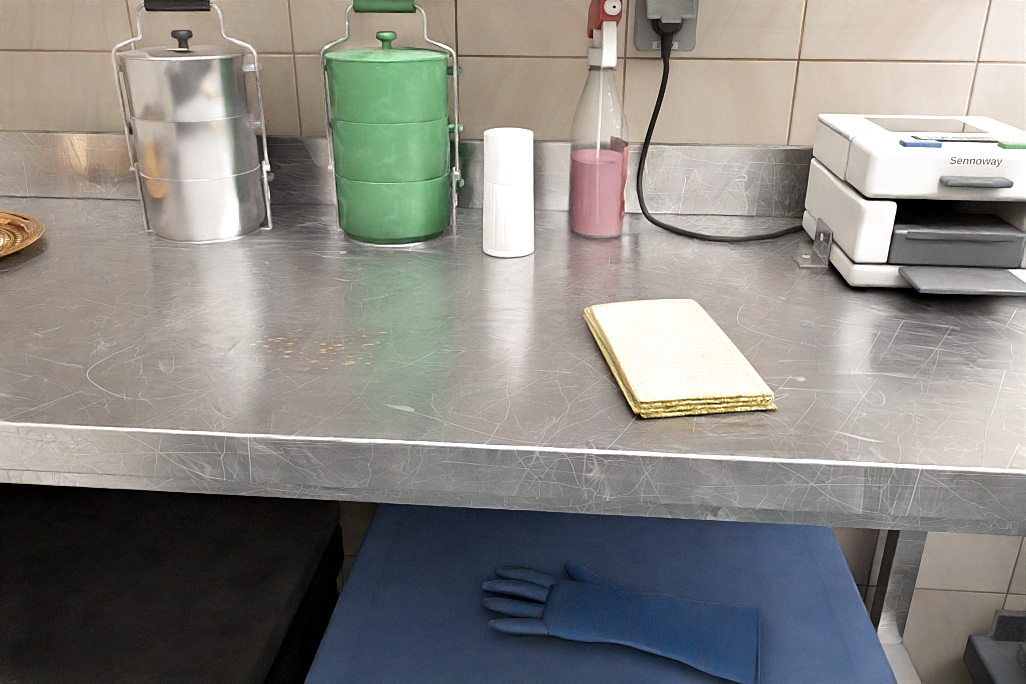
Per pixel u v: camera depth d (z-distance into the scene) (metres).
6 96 1.174
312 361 0.702
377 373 0.682
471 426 0.603
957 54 1.052
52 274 0.898
